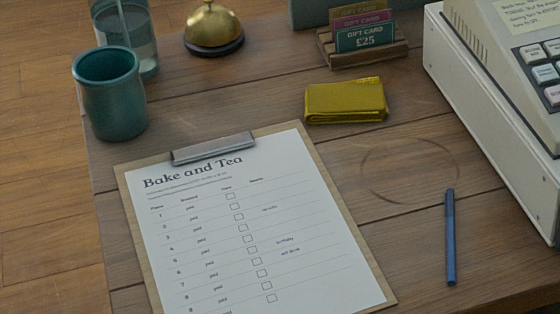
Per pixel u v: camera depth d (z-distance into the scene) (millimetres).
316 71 1222
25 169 2371
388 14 1244
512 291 939
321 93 1155
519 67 991
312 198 1030
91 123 1085
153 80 1195
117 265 949
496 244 990
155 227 987
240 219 1001
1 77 2670
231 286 928
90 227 2220
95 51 1083
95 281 2091
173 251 962
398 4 1334
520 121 991
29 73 2689
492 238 996
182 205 1015
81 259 2140
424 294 933
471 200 1041
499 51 1011
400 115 1156
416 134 1128
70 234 2200
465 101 1111
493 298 931
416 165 1084
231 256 959
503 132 1024
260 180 1050
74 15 2934
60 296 2054
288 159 1079
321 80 1207
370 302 918
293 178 1054
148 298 917
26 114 2543
